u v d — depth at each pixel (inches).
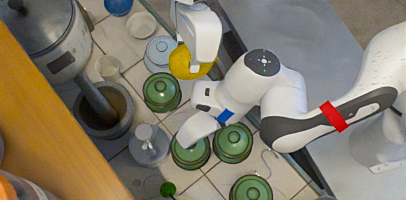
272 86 30.26
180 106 44.80
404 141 42.07
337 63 55.52
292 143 28.88
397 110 39.05
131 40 48.22
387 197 48.35
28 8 39.22
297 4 59.41
